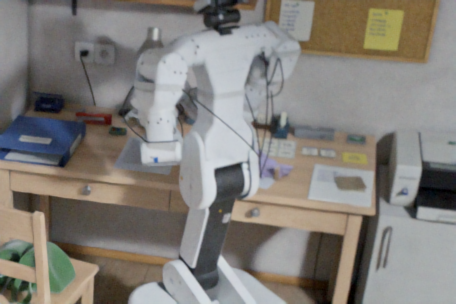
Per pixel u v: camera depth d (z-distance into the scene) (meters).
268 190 3.340
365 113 3.732
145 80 2.947
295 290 4.140
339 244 3.922
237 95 3.005
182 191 3.172
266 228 4.100
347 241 3.330
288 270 4.163
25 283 3.354
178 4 3.511
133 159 3.581
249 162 3.118
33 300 3.280
